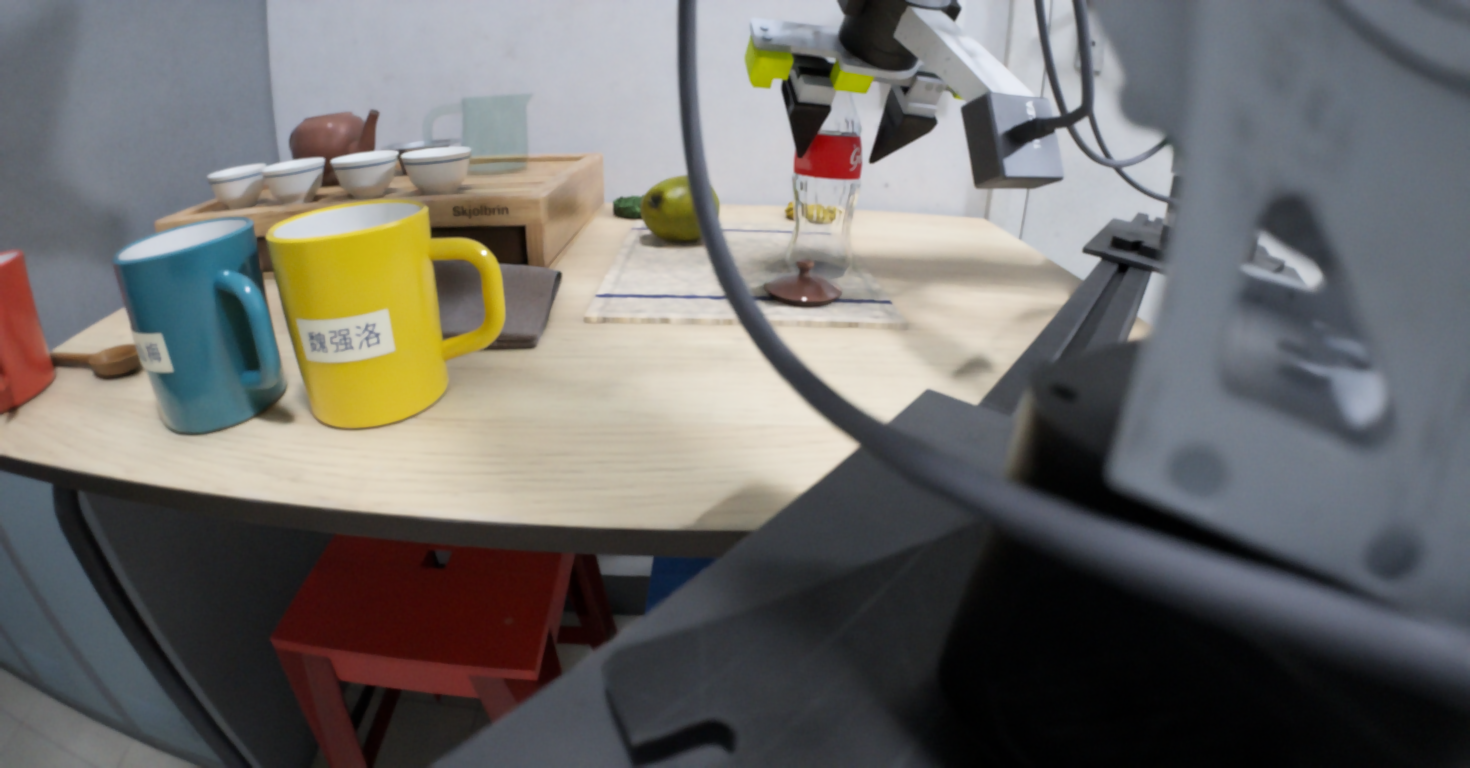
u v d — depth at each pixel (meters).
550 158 0.672
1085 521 0.058
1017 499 0.066
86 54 0.344
